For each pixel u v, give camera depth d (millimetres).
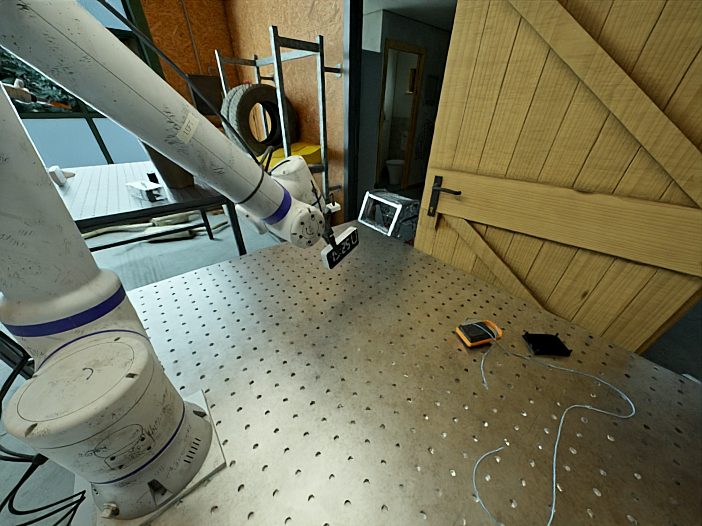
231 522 447
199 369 702
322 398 639
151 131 329
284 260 1198
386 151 5579
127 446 376
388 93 4930
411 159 4592
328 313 899
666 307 976
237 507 464
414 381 683
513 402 639
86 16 261
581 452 549
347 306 932
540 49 888
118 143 2959
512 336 824
